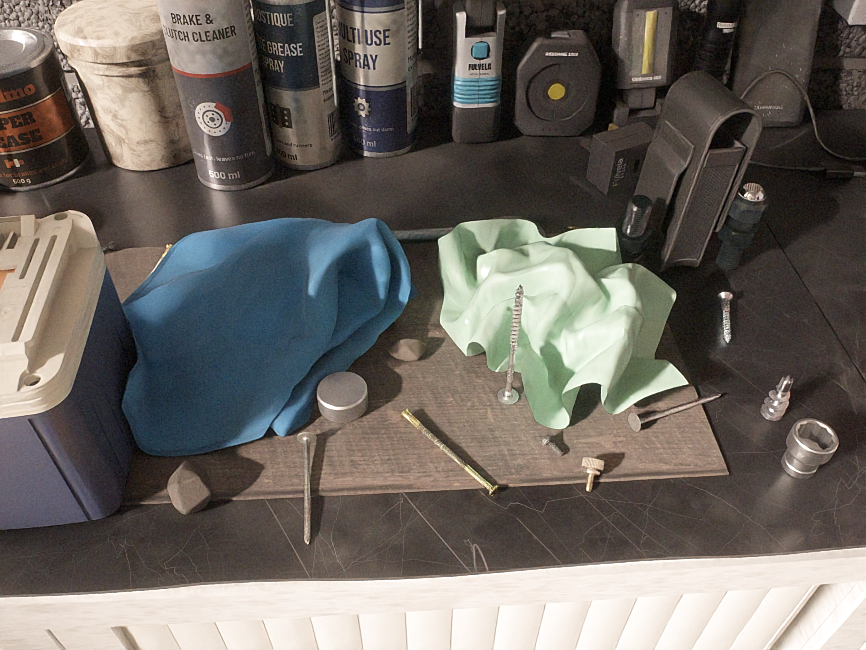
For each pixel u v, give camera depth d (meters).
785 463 0.419
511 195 0.617
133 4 0.591
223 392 0.436
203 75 0.547
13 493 0.363
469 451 0.428
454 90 0.643
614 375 0.410
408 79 0.619
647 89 0.677
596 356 0.422
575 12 0.675
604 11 0.675
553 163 0.654
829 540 0.388
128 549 0.383
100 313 0.384
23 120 0.581
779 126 0.695
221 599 0.375
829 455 0.398
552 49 0.627
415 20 0.597
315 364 0.464
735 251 0.535
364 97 0.619
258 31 0.571
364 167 0.647
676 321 0.510
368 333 0.481
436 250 0.560
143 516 0.398
